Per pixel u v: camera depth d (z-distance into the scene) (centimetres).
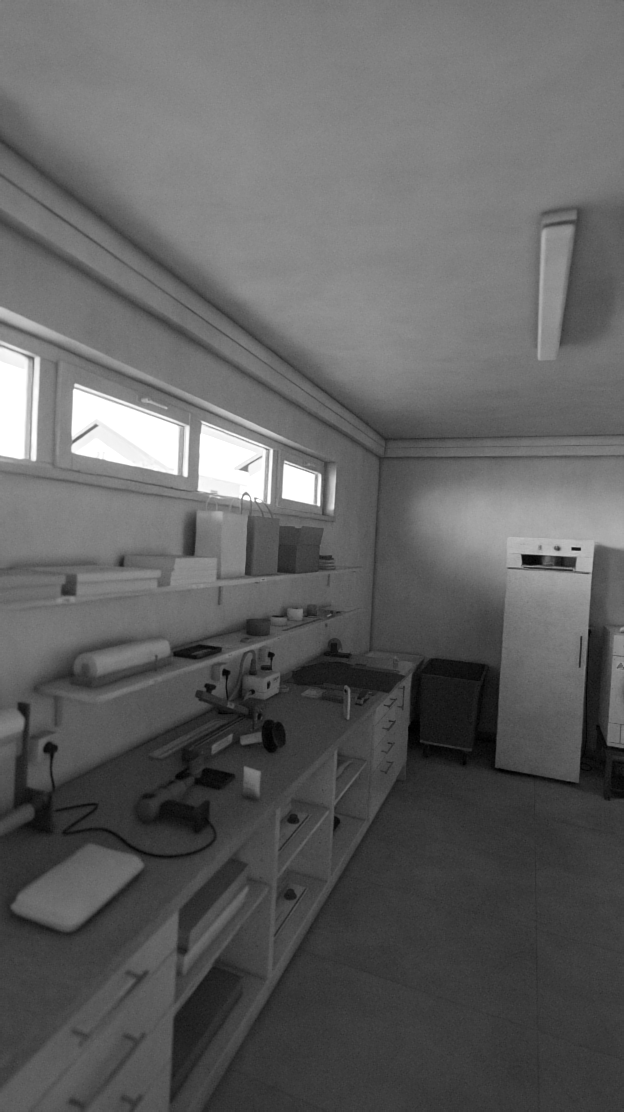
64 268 180.8
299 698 308.5
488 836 346.7
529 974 235.3
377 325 264.0
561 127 135.4
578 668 425.7
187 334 241.5
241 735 240.9
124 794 185.7
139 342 216.3
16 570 157.7
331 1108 175.5
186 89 129.7
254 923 206.2
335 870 275.0
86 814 170.0
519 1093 183.4
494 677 518.5
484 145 142.7
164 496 236.3
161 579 204.8
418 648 544.2
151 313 220.4
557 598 431.0
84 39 117.8
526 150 143.7
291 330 275.9
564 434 484.8
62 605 187.8
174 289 224.1
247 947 207.2
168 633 244.3
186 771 199.7
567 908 280.3
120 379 221.8
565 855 329.4
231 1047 189.7
